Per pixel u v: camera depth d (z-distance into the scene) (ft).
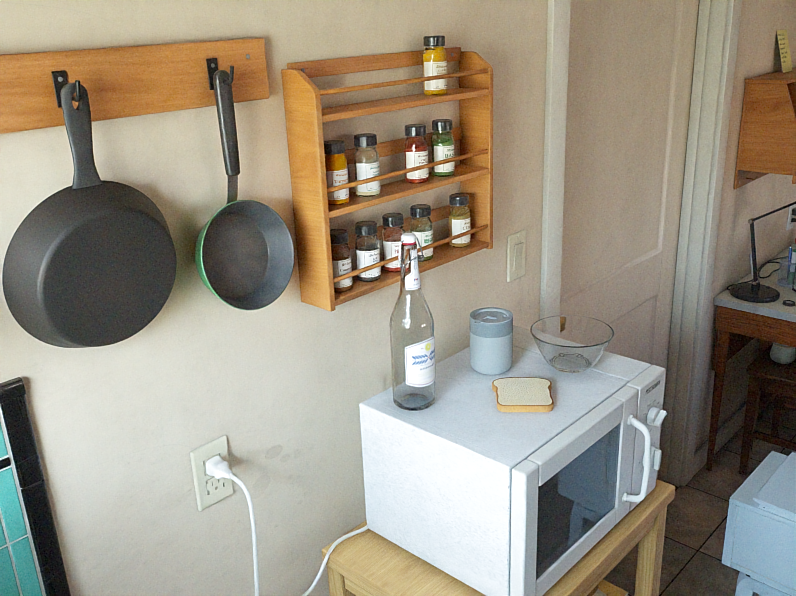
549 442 4.190
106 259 3.314
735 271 9.825
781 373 9.528
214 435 4.258
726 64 8.168
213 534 4.401
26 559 3.570
